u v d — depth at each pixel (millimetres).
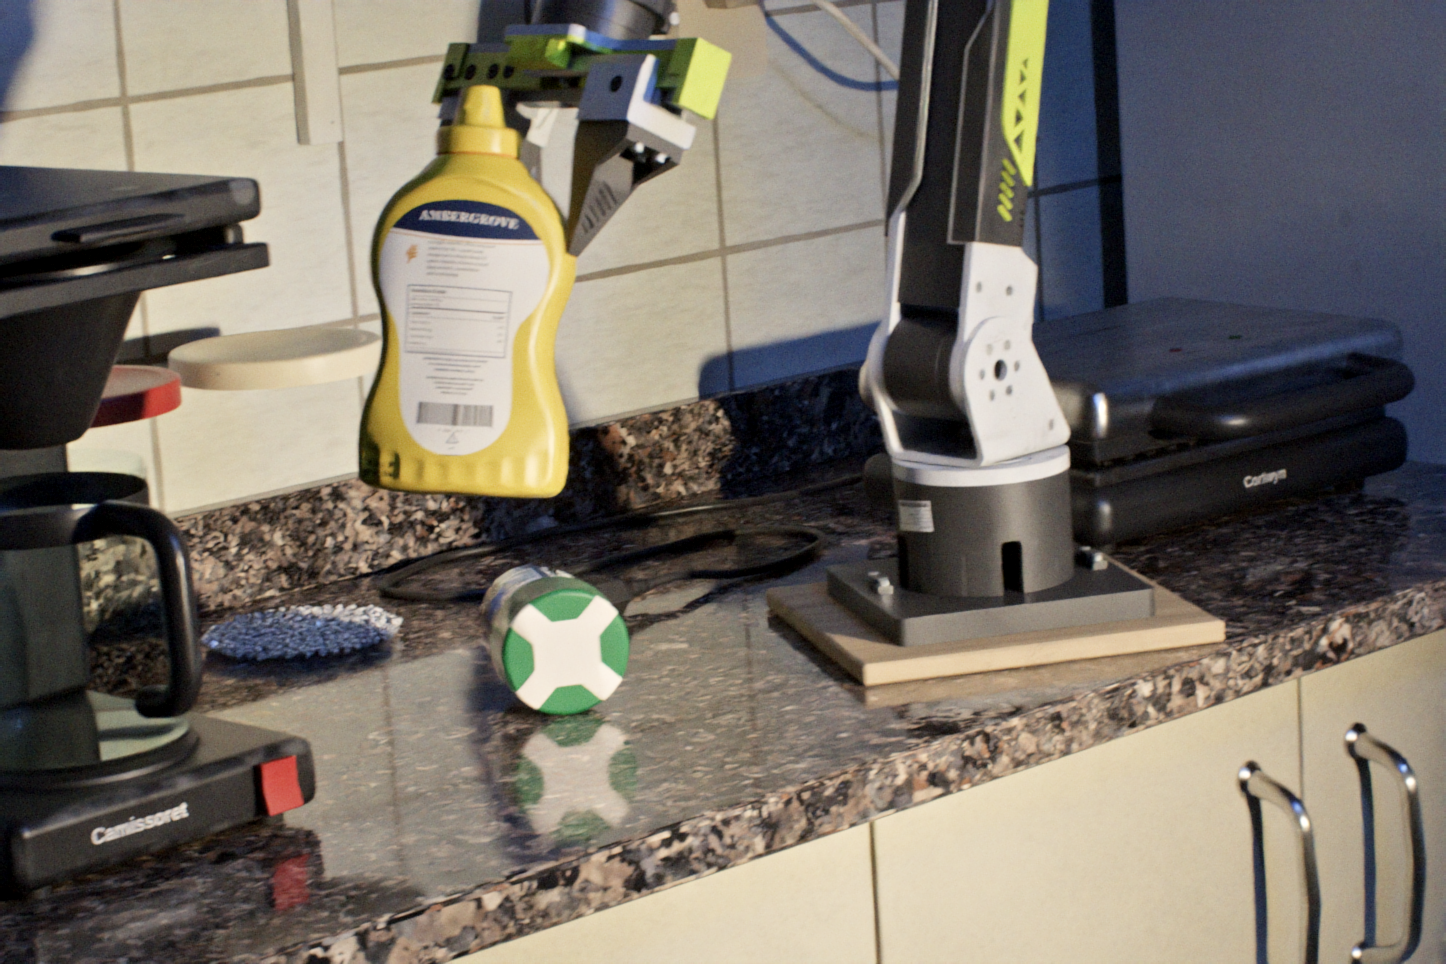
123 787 1683
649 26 1791
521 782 1800
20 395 1675
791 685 1949
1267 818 2061
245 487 2229
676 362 2450
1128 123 2630
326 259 2251
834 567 2092
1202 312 2386
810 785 1770
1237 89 2553
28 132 2102
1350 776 2108
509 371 1746
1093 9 2686
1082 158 2694
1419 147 2449
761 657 2011
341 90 2246
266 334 2123
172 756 1718
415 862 1681
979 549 1994
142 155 2155
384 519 2278
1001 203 1975
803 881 1822
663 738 1862
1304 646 2010
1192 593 2093
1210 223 2592
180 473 2196
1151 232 2633
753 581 2191
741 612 2116
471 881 1648
